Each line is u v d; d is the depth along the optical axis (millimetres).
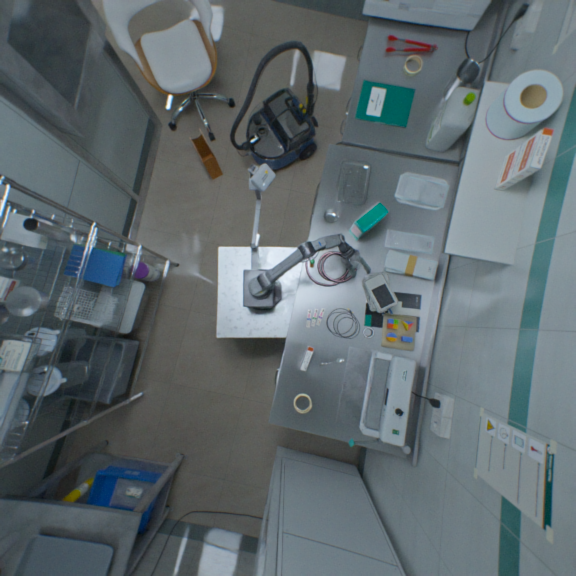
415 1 1783
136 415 2545
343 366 1716
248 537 2455
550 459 931
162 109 2765
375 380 1565
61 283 2001
